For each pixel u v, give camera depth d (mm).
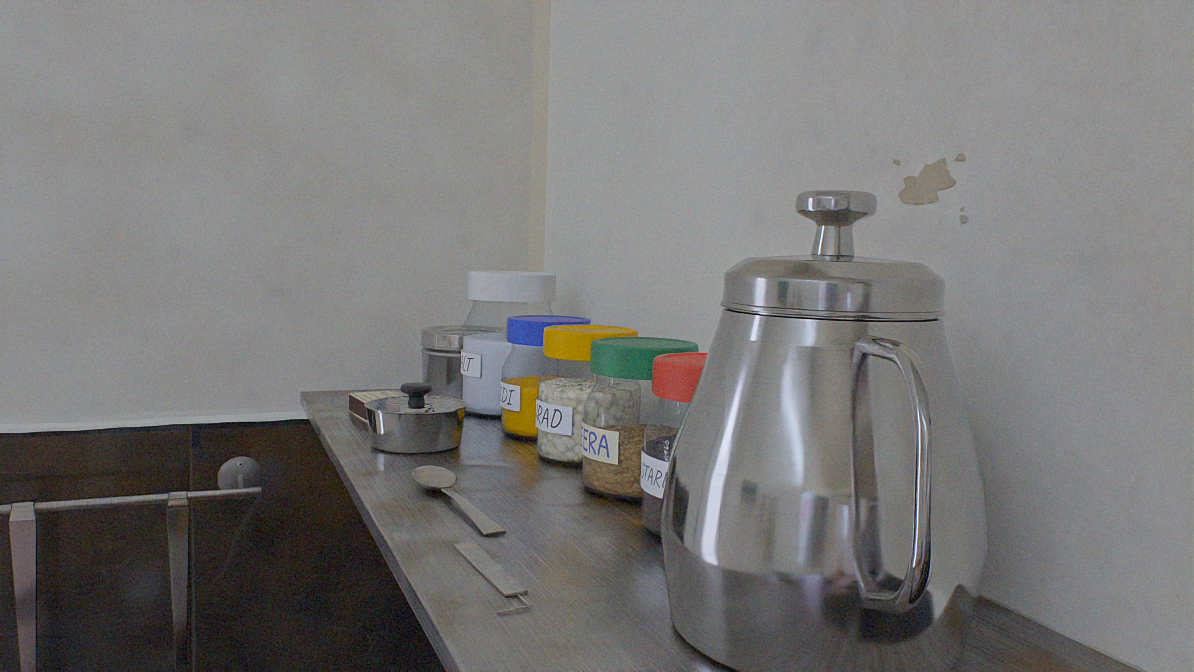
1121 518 322
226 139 798
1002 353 369
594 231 757
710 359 324
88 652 797
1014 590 365
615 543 430
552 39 844
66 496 777
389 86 846
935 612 287
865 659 285
